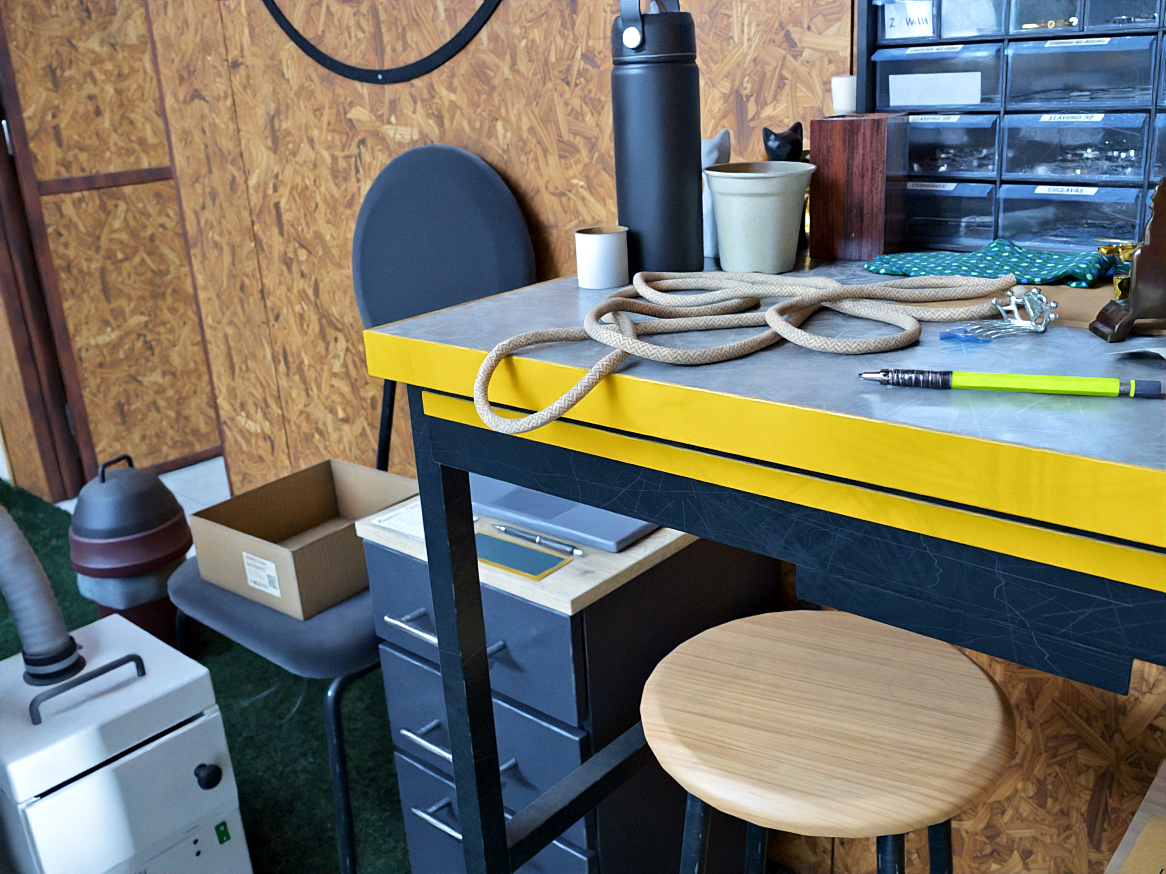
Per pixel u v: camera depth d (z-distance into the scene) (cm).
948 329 67.8
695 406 59.1
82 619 241.3
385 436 176.9
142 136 306.0
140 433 323.3
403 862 159.8
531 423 62.2
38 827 123.7
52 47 283.9
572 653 108.1
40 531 292.9
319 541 136.0
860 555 57.1
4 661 144.3
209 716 139.5
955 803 77.9
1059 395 53.9
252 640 137.4
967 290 73.3
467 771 91.2
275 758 186.8
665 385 60.1
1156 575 46.7
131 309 313.9
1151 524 44.5
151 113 306.5
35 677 138.0
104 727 129.4
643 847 124.9
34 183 287.4
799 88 117.2
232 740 192.0
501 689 117.9
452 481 82.5
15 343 295.3
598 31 132.8
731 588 129.5
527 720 116.4
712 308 74.3
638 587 114.5
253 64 182.8
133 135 304.1
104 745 129.8
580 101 138.0
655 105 83.8
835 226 92.2
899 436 51.3
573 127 140.0
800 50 115.7
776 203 85.4
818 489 57.4
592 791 104.4
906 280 78.1
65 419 309.9
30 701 134.2
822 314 73.8
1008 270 79.7
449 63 151.6
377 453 178.3
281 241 192.6
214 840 144.7
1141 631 48.1
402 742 135.8
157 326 320.5
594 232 89.2
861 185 89.8
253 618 138.4
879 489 55.2
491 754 91.8
